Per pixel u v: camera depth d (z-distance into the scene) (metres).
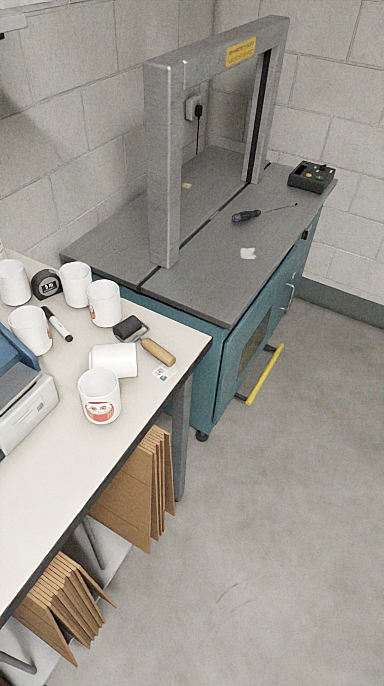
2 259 1.082
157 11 1.503
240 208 1.682
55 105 1.272
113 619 1.385
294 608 1.430
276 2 1.688
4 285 0.995
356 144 1.866
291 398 2.036
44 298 1.077
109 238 1.495
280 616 1.412
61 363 0.937
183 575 1.484
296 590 1.468
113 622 1.379
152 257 1.382
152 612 1.403
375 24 1.578
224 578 1.484
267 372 1.928
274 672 1.309
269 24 1.341
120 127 1.574
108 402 0.778
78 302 1.036
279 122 1.971
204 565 1.509
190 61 1.022
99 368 0.808
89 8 1.242
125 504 1.193
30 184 1.308
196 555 1.531
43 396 0.804
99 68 1.368
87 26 1.261
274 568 1.513
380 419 1.976
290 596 1.454
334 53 1.698
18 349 0.777
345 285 2.343
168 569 1.495
